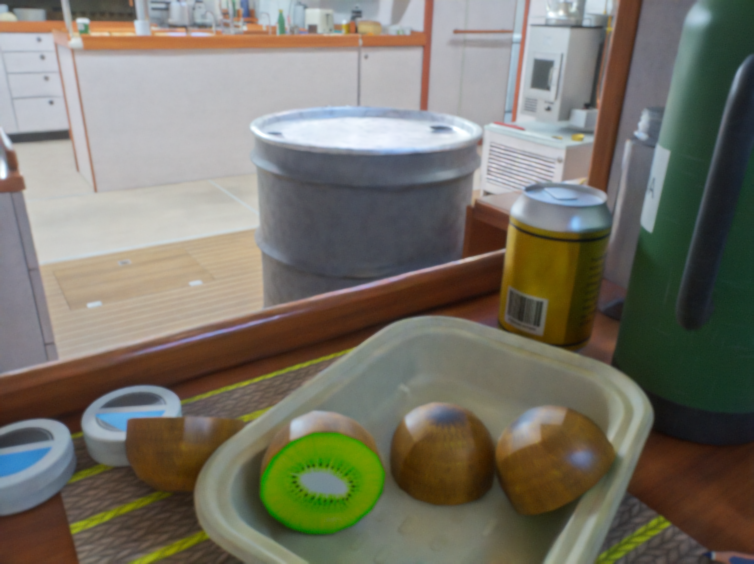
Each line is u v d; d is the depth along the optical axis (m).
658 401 0.362
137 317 2.479
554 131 3.827
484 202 1.510
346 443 0.270
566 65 3.491
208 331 0.397
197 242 3.248
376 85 4.850
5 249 1.044
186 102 4.103
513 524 0.296
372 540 0.284
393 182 1.460
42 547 0.282
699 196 0.317
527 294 0.417
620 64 0.519
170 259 3.030
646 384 0.366
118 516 0.295
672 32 0.480
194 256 3.073
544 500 0.275
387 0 5.250
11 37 4.852
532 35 3.638
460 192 1.606
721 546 0.292
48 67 5.053
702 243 0.287
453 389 0.395
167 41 3.892
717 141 0.275
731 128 0.266
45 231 3.334
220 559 0.274
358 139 1.649
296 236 1.575
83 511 0.298
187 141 4.196
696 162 0.314
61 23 4.980
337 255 1.547
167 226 3.459
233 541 0.236
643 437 0.301
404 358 0.391
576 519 0.257
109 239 3.253
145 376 0.381
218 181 4.325
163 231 3.384
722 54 0.294
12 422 0.347
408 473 0.306
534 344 0.379
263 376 0.406
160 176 4.179
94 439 0.320
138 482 0.316
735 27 0.287
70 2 5.508
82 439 0.345
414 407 0.378
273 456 0.267
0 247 1.039
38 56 4.990
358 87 4.794
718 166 0.274
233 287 2.758
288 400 0.318
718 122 0.302
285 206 1.565
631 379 0.376
